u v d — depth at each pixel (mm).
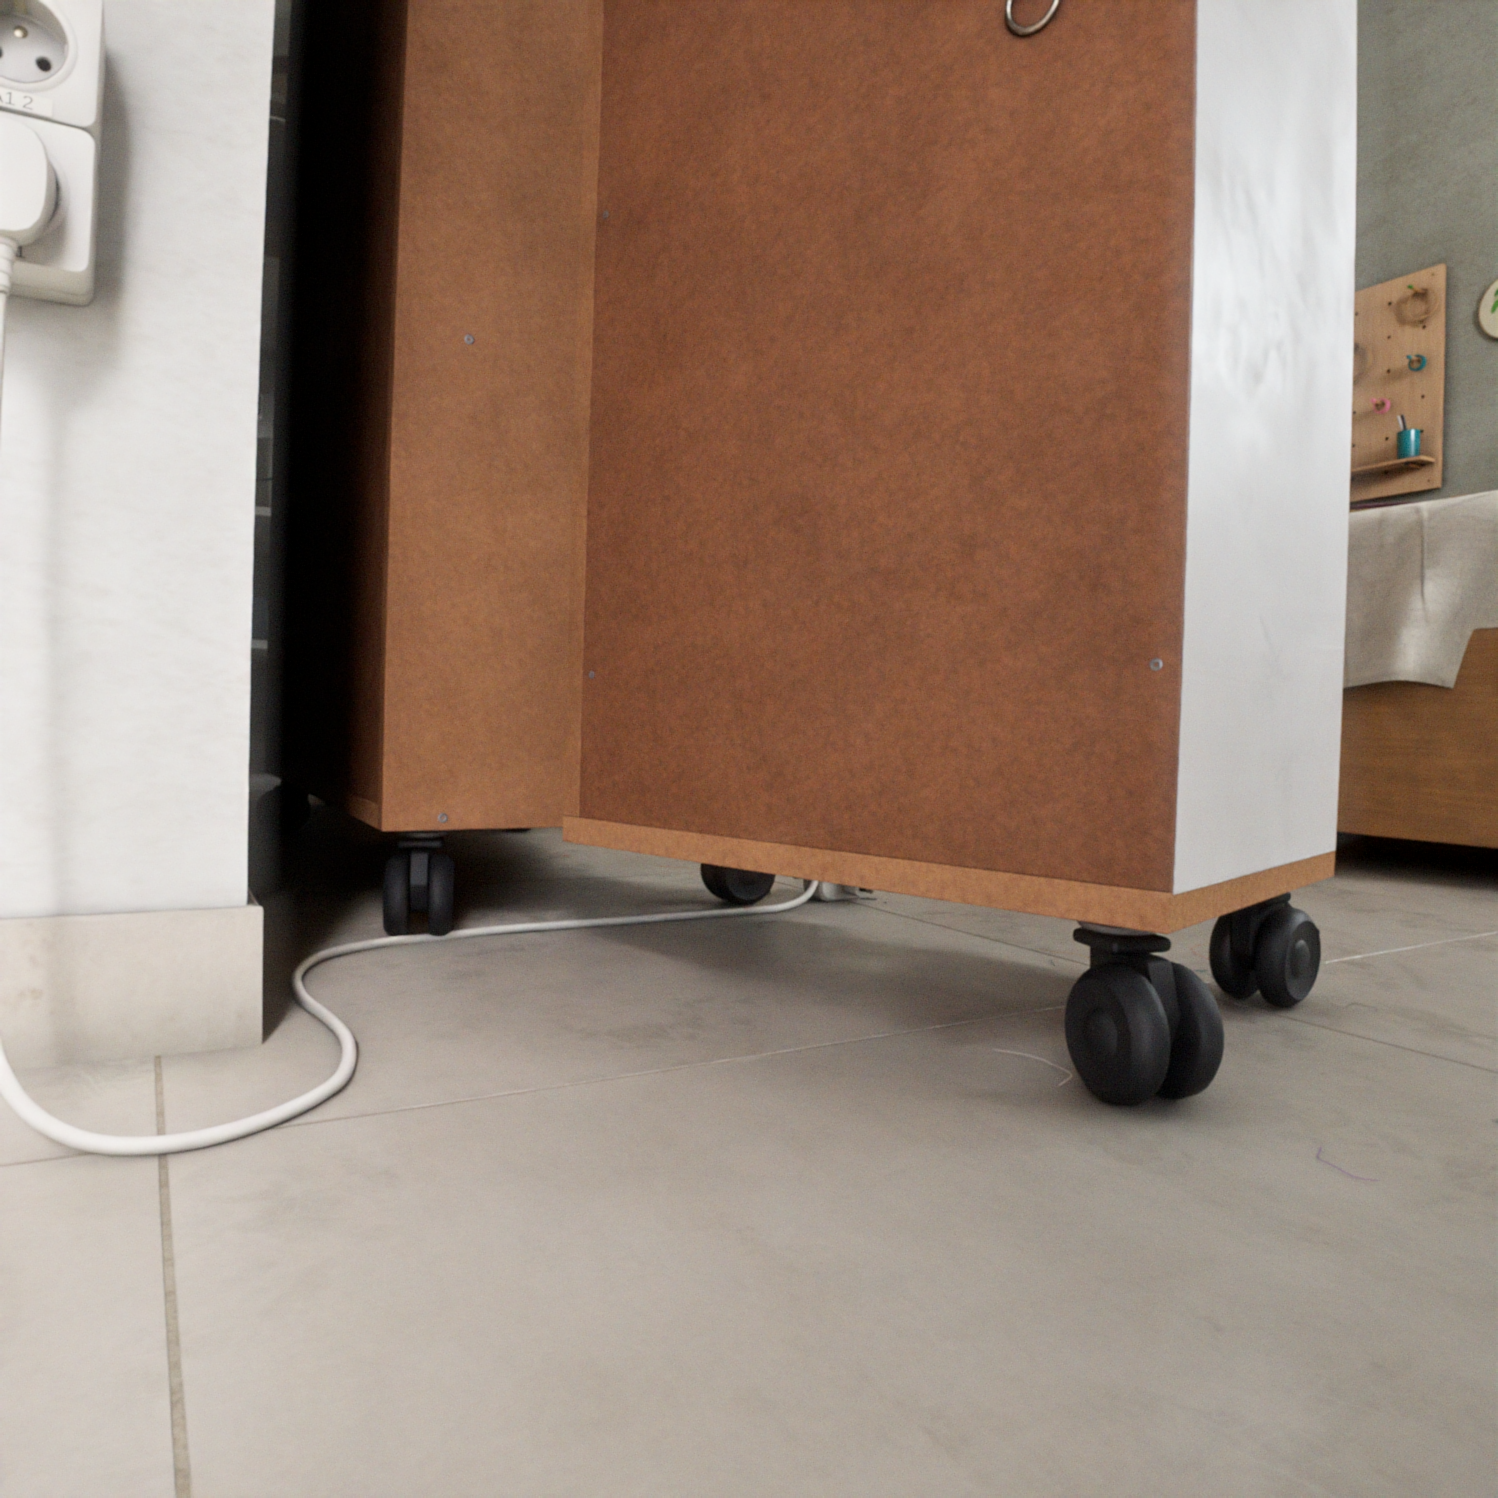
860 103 548
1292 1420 250
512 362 783
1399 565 1314
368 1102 448
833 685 561
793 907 959
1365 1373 269
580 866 1214
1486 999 682
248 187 508
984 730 499
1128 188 450
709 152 625
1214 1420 250
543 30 784
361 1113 435
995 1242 340
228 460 509
